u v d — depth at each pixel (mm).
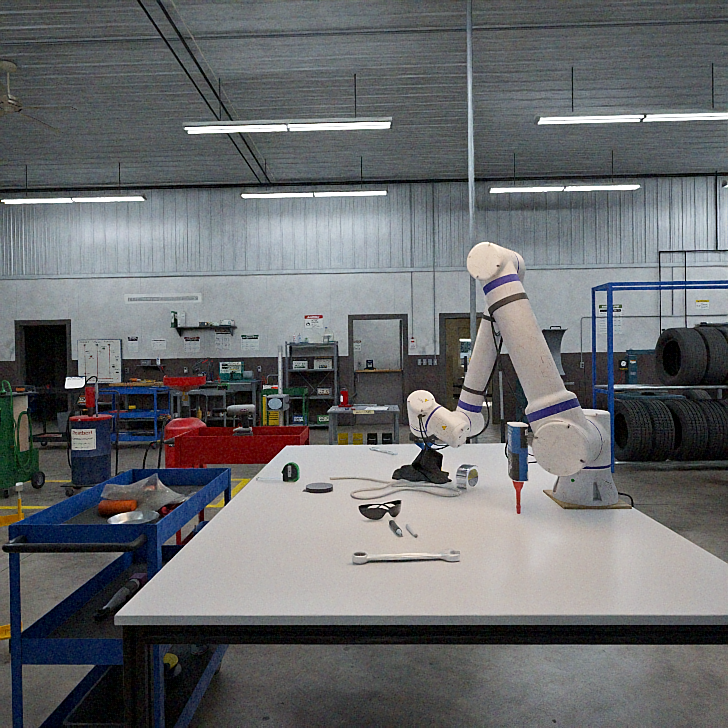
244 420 3460
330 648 2403
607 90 6711
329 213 10033
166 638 1010
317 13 5142
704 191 9855
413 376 10034
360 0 4956
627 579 1127
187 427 5087
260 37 5451
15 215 10213
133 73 6169
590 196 9913
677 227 9875
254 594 1082
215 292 10122
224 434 3596
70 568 3372
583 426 1529
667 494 4911
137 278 10160
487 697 2043
